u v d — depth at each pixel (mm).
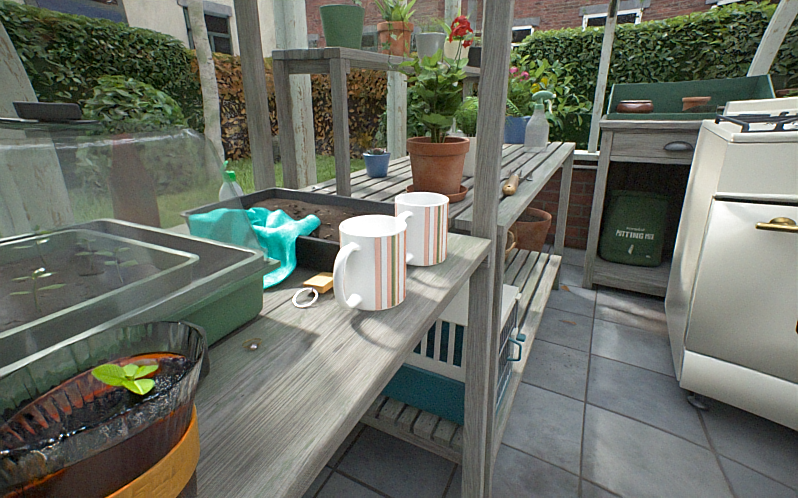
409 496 1107
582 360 1641
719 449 1308
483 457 864
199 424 329
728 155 1169
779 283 1189
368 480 1149
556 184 2734
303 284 525
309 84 1186
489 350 803
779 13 2162
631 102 2178
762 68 2211
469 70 1628
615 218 2278
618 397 1457
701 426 1374
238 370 388
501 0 625
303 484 292
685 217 1635
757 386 1276
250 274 433
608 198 2563
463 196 968
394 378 1128
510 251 1992
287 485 280
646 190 2463
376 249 464
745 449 1325
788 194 1137
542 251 2724
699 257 1283
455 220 838
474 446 850
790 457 1334
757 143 1144
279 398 353
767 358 1247
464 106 943
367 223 537
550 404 1416
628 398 1454
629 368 1604
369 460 1206
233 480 284
